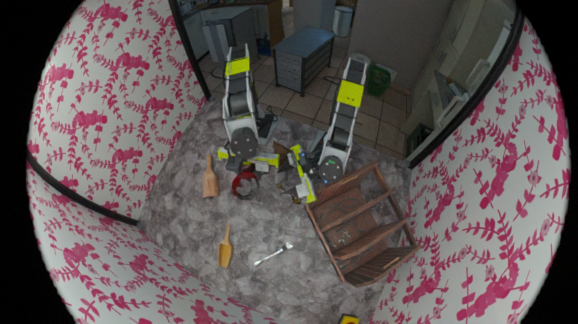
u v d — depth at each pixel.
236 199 0.783
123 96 0.447
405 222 0.498
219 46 1.679
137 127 0.588
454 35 0.842
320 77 2.173
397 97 2.094
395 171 0.852
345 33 2.663
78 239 0.158
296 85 1.911
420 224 0.593
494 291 0.112
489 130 0.304
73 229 0.158
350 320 0.518
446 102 0.878
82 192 0.311
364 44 1.812
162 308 0.258
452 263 0.317
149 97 0.597
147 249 0.536
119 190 0.549
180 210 0.747
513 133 0.192
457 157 0.472
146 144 0.678
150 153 0.722
